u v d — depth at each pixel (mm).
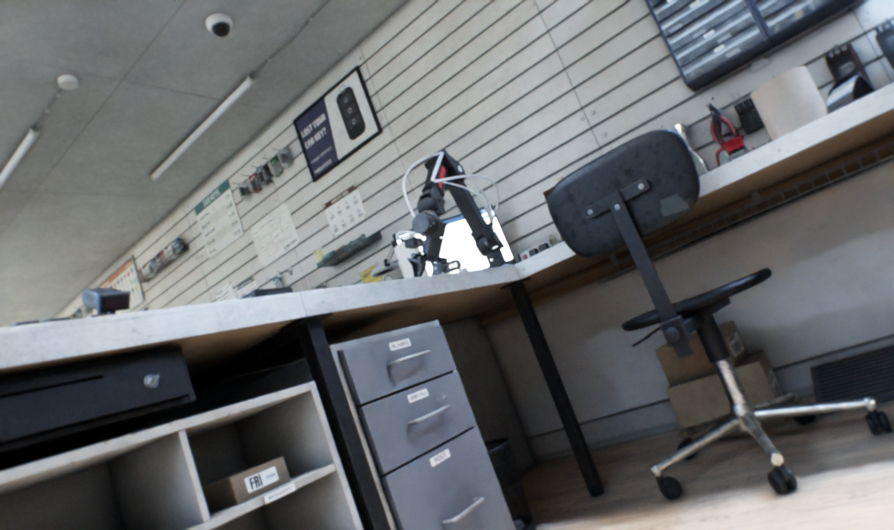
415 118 3082
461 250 2658
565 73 2600
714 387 2014
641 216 1536
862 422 1638
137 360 937
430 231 1726
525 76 2711
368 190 3297
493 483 1492
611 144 2502
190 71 2964
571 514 1828
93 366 895
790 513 1256
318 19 2945
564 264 2096
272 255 3797
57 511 1016
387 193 3219
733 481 1576
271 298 1158
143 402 918
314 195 3545
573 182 1636
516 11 2717
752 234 2213
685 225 2307
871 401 1490
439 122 2998
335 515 1170
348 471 1192
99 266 4956
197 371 1411
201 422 984
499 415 2714
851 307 2045
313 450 1195
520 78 2726
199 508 930
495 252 2022
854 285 2037
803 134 1506
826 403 1550
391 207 3209
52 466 794
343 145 3375
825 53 2050
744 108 2200
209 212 4156
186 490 948
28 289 4869
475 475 1450
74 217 3975
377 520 1173
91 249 4570
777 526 1220
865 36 1978
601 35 2498
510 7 2733
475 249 2670
